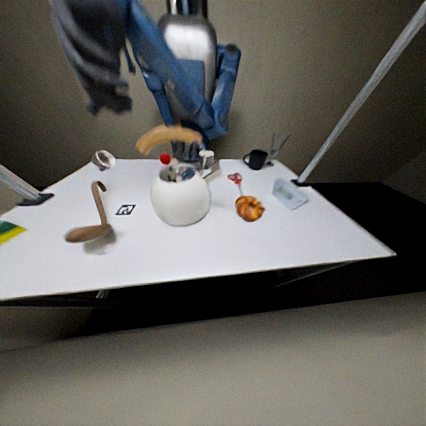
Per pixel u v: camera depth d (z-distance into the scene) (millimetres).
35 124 1088
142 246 285
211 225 341
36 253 262
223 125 559
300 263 271
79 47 181
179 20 517
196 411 77
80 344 369
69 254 263
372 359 111
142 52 318
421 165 1693
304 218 379
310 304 781
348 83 1068
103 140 1234
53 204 375
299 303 783
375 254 296
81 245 280
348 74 1024
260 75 981
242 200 385
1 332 394
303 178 506
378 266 989
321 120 1276
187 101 432
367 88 302
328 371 101
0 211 400
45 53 811
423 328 171
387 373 91
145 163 628
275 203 428
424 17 228
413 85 1121
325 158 1638
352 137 1448
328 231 344
